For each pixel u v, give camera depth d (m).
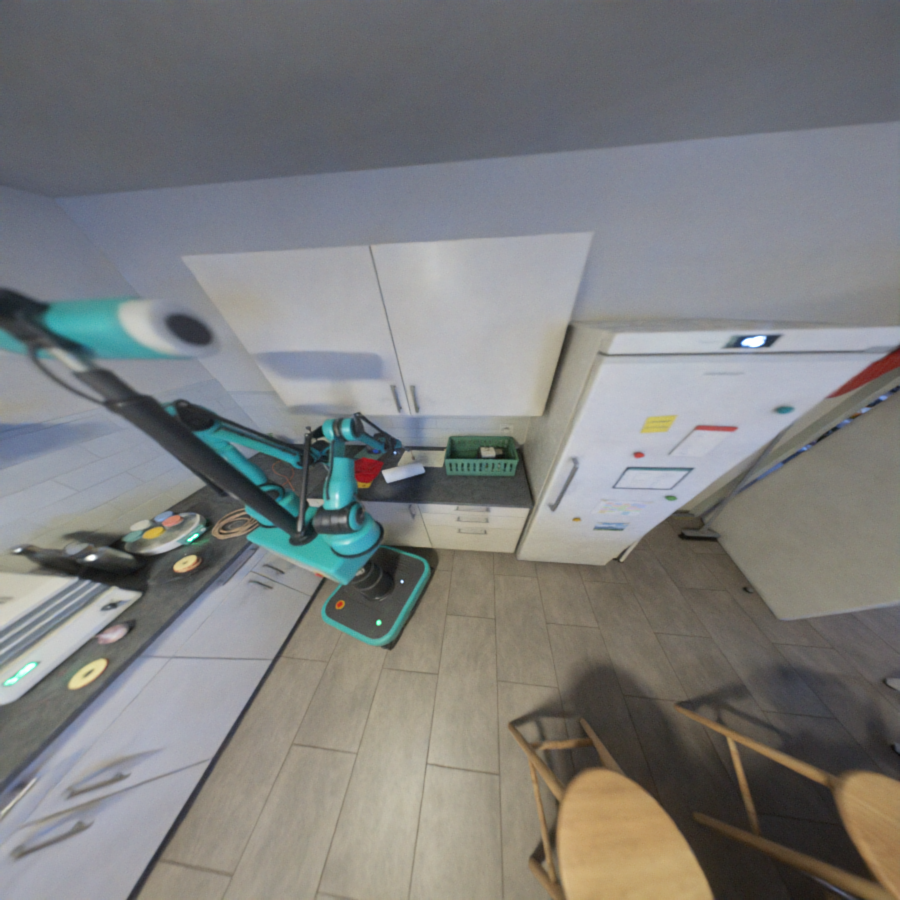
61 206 0.863
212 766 0.953
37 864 0.550
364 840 0.810
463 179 0.738
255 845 0.808
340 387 0.987
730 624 1.324
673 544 1.775
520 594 1.494
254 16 0.354
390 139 0.613
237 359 1.276
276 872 0.767
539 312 0.722
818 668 1.155
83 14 0.345
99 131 0.557
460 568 1.656
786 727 0.999
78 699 0.596
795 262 0.818
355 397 1.019
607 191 0.733
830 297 0.881
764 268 0.836
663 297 0.922
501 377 0.894
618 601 1.443
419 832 0.820
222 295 0.758
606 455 0.797
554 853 0.781
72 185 0.772
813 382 0.559
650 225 0.780
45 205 0.834
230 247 0.913
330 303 0.750
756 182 0.697
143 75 0.434
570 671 1.171
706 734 0.988
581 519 1.137
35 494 0.833
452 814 0.847
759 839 0.679
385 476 1.259
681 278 0.875
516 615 1.392
